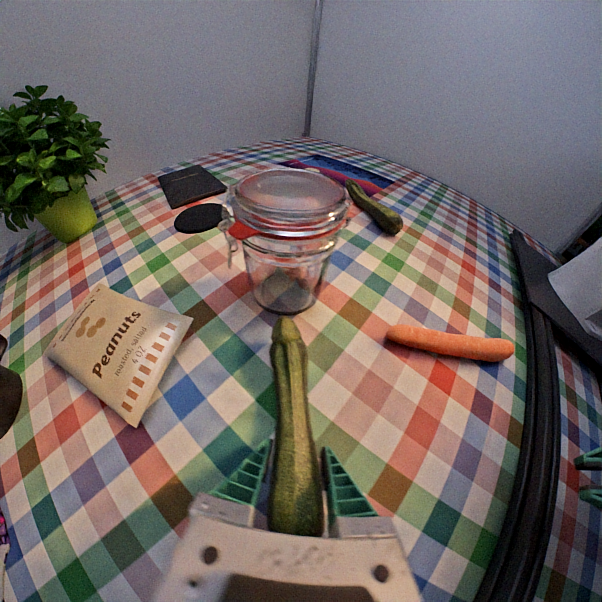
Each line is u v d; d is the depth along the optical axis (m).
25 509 0.057
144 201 0.362
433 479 0.115
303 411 0.132
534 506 0.069
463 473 0.115
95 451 0.107
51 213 0.214
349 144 0.761
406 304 0.230
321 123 0.770
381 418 0.150
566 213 0.345
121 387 0.124
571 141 0.243
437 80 0.399
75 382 0.137
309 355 0.185
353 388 0.167
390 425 0.146
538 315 0.198
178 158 0.522
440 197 0.496
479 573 0.059
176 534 0.084
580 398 0.141
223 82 0.448
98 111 0.279
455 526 0.088
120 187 0.425
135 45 0.234
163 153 0.476
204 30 0.301
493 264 0.311
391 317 0.217
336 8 0.382
